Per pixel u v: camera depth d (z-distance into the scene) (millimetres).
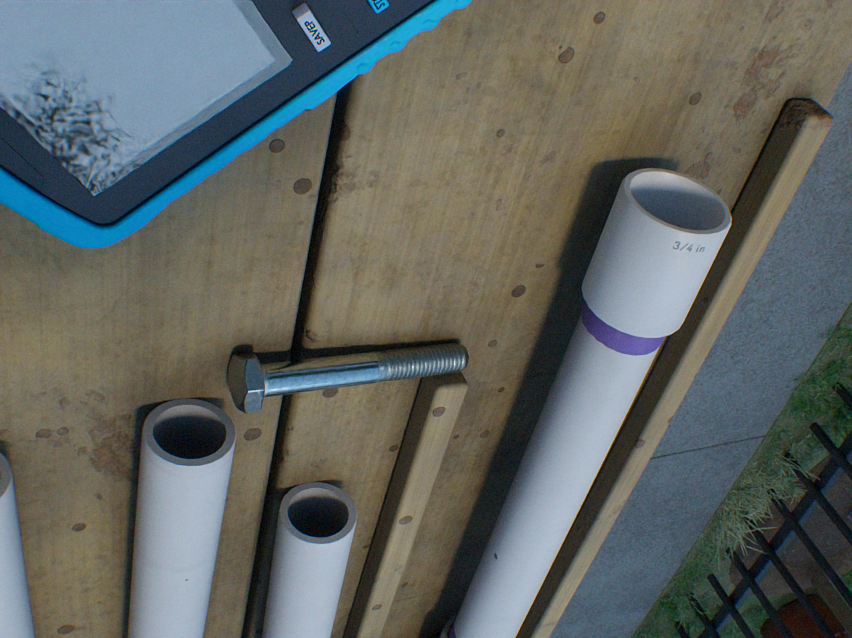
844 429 2295
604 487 409
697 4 260
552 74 257
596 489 414
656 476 2102
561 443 326
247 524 342
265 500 351
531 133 269
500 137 265
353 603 409
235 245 256
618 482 401
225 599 370
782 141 302
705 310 342
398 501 351
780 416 2148
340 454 335
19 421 268
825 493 2242
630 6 252
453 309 306
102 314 254
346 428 326
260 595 379
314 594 341
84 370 265
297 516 345
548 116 267
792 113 297
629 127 281
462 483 377
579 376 308
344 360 292
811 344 1974
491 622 395
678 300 280
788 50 285
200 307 266
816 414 2238
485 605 391
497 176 275
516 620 395
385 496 363
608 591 2429
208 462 272
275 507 343
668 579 2528
